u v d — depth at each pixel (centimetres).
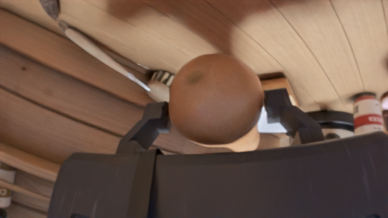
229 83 9.5
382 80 15.9
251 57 20.6
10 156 13.6
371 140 5.9
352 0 9.6
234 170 7.1
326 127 27.9
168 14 16.9
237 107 9.4
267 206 5.8
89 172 8.6
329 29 13.2
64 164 9.3
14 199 16.2
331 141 6.7
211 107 9.4
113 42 23.4
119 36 21.8
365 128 17.9
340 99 23.5
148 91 28.4
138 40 22.1
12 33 18.1
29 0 15.7
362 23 10.9
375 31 10.9
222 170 7.2
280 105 9.8
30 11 17.9
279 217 5.4
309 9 12.1
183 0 14.9
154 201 6.9
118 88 28.1
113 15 18.1
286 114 9.7
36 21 20.1
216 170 7.3
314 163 6.3
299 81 22.5
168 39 20.8
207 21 16.8
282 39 16.5
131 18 18.2
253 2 13.4
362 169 5.3
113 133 29.2
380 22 9.8
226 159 7.6
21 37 19.1
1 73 18.0
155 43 22.1
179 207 6.5
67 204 7.4
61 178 8.6
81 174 8.6
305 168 6.3
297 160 6.6
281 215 5.4
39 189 18.4
